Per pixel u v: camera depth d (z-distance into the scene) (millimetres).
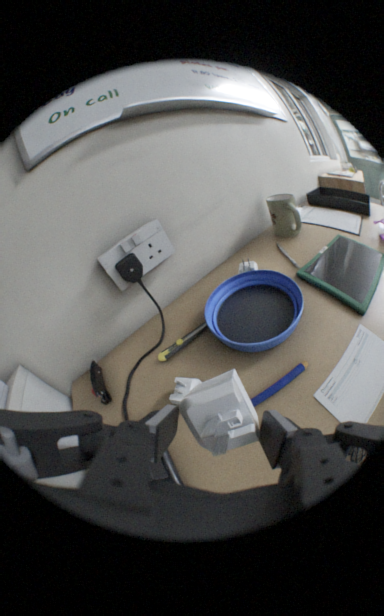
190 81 148
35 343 288
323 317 213
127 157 251
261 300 302
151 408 239
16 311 241
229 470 121
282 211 379
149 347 352
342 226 330
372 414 63
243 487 93
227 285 354
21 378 240
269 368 209
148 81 117
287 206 353
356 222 305
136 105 147
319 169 622
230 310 322
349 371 131
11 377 238
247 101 244
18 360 264
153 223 316
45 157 152
